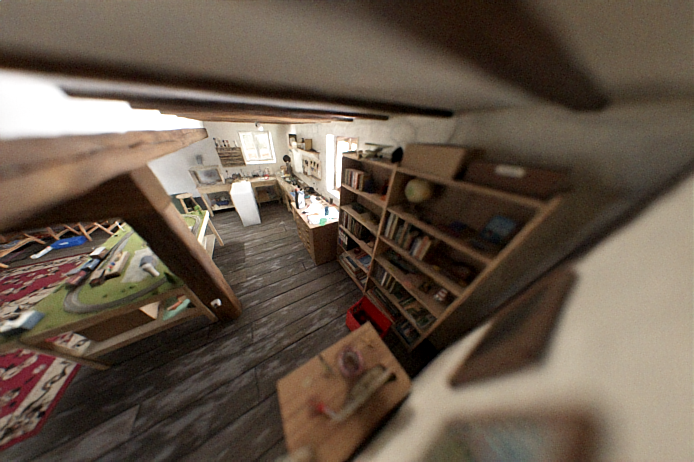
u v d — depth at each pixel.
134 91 0.664
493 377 0.341
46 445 1.107
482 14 0.136
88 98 0.649
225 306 1.693
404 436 0.466
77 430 1.164
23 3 0.184
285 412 0.789
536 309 0.365
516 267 0.921
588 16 0.179
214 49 0.281
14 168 0.415
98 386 1.361
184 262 1.237
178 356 1.551
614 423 0.133
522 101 0.646
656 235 0.322
